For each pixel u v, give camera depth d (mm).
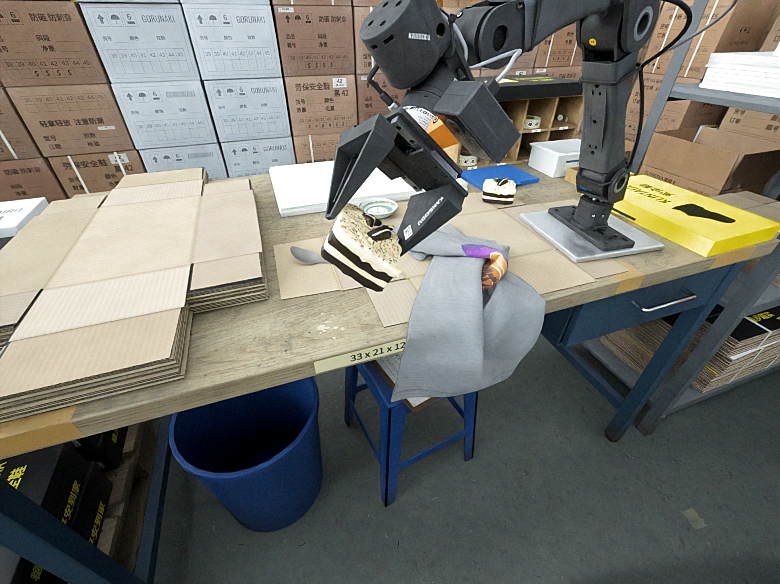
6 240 863
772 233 746
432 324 533
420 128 348
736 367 1190
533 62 2384
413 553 980
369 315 559
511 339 586
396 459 968
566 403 1369
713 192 1754
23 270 583
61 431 413
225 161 2110
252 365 477
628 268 668
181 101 1860
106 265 595
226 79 1881
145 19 1653
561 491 1111
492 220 825
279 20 1818
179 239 668
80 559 606
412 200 428
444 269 599
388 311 564
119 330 470
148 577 807
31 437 404
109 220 731
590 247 704
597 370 1500
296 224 811
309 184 950
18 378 406
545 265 673
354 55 2051
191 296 541
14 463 790
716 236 697
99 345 448
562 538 1009
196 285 551
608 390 1217
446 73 382
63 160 1843
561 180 1044
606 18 483
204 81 1855
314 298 593
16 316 491
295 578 935
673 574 944
